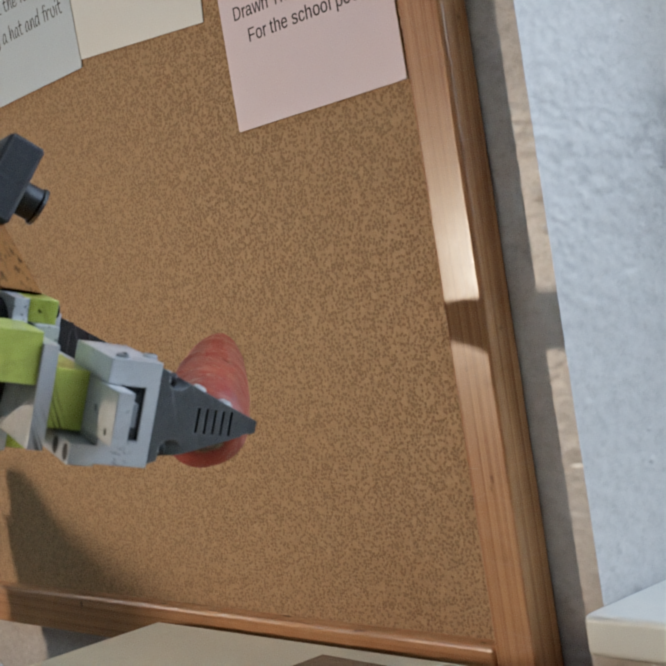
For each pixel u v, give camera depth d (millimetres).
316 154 820
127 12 937
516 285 736
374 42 772
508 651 742
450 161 728
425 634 798
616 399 742
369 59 777
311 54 811
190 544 963
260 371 884
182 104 908
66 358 556
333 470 845
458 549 776
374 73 775
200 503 949
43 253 1056
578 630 735
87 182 1000
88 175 998
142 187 952
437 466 780
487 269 728
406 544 806
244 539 918
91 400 528
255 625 901
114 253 986
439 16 722
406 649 800
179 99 909
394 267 785
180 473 961
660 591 728
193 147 905
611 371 741
